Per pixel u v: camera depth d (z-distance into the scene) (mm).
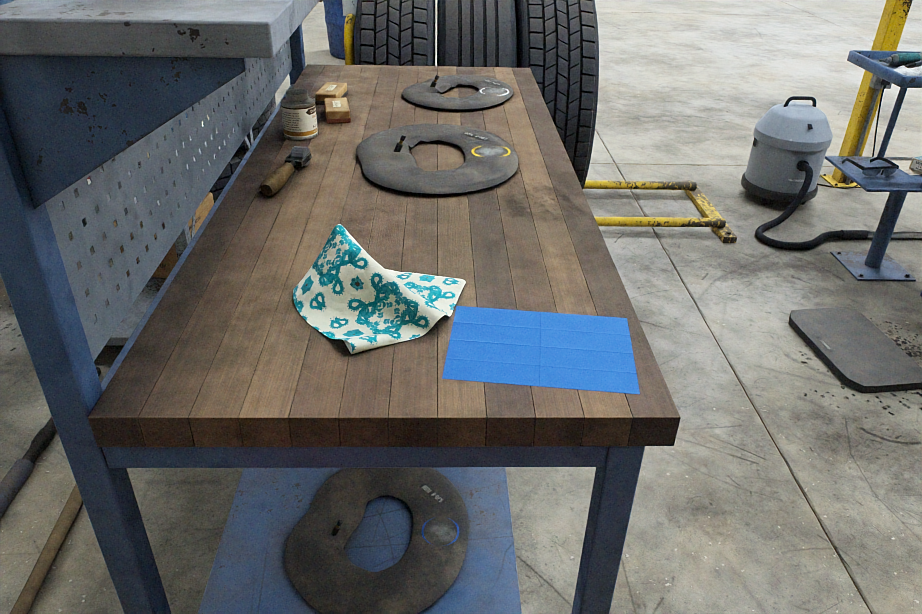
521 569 1674
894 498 1885
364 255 981
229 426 816
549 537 1754
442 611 1328
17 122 653
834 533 1782
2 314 2530
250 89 1637
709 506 1849
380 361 905
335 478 1588
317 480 1598
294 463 862
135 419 807
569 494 1874
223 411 818
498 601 1349
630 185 3511
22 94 640
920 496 1893
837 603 1613
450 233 1214
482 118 1749
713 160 3993
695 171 3844
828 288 2815
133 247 1007
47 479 1876
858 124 3563
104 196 918
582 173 2767
